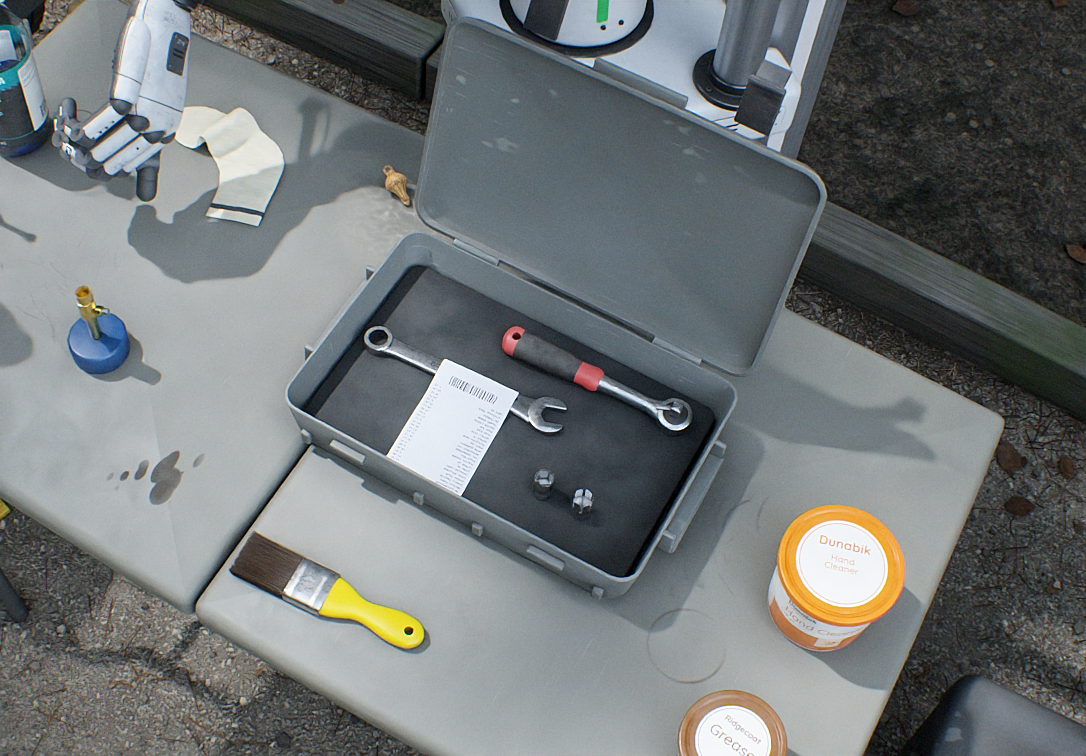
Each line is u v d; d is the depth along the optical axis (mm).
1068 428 2329
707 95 1460
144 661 2000
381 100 2595
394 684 1238
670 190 1272
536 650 1265
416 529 1319
